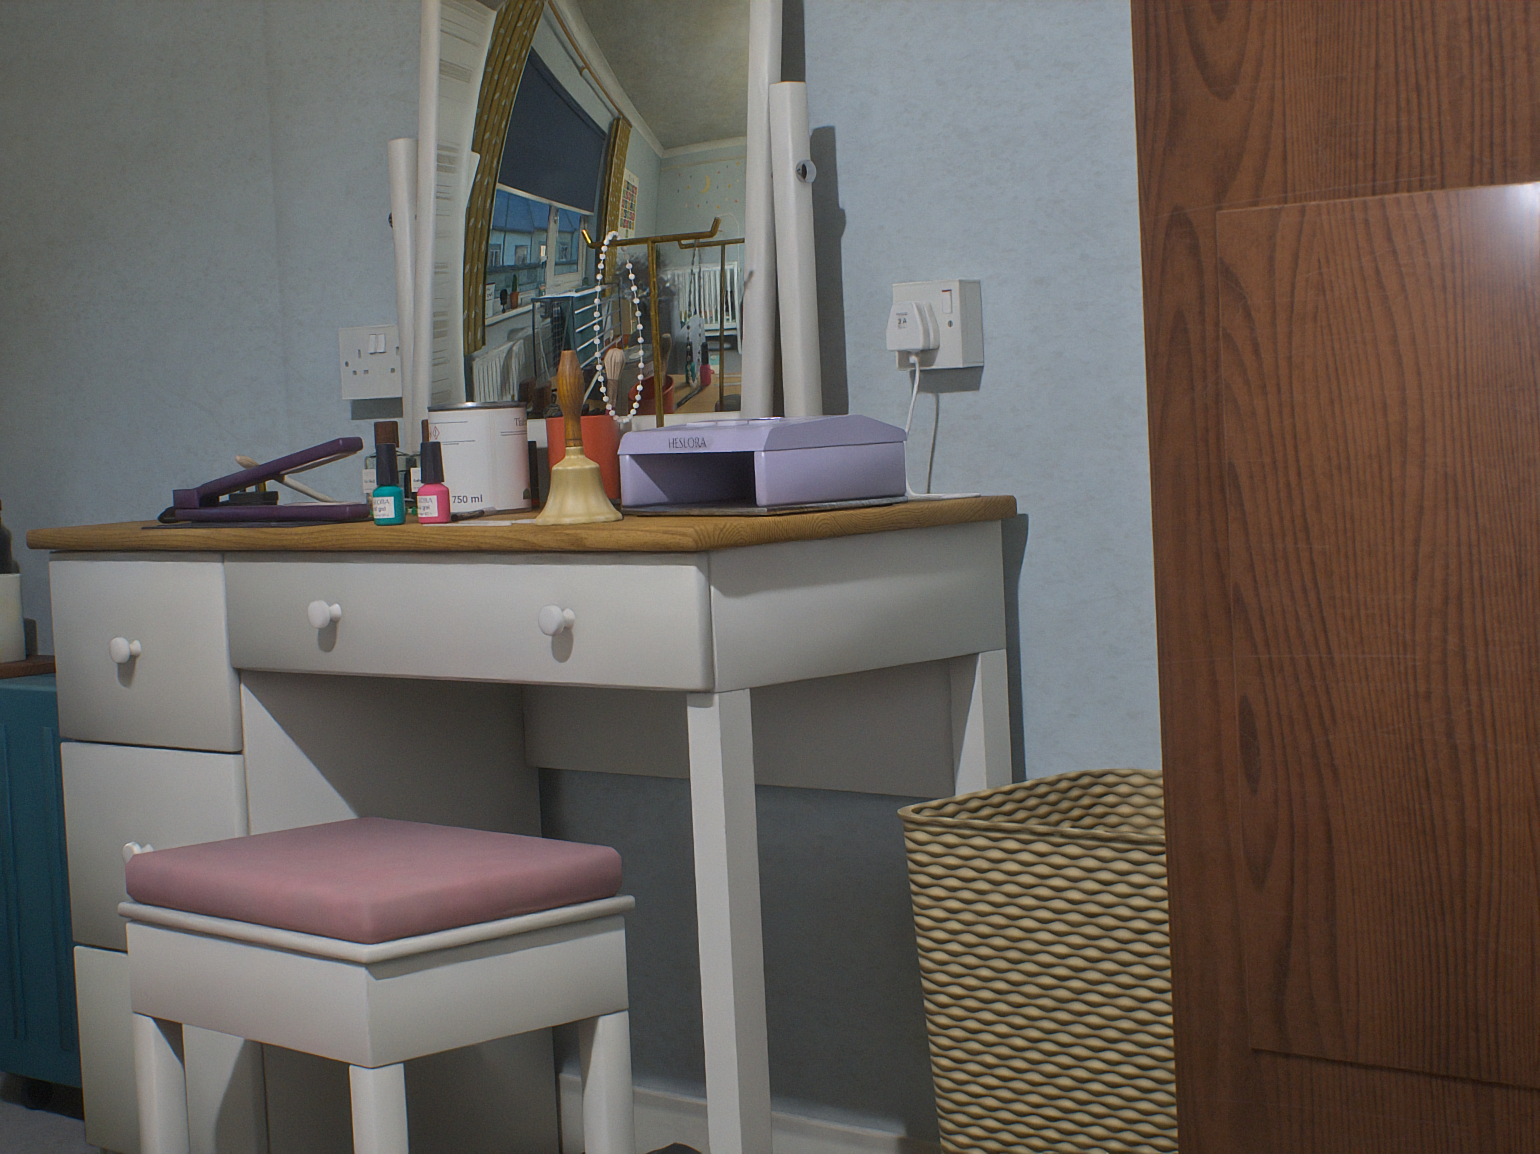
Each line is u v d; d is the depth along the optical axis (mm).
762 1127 2634
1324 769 1976
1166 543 2056
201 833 3109
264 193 3685
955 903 2530
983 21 2880
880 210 2990
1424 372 1900
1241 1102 2049
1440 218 1884
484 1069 3313
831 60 3020
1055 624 2877
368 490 3268
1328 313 1946
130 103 3866
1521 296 1849
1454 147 1877
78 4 3930
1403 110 1900
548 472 3364
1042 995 2476
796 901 3147
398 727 3220
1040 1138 2498
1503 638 1876
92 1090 3291
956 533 2825
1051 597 2878
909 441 2988
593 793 3354
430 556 2816
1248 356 1992
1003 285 2889
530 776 3361
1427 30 1884
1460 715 1902
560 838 3399
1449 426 1891
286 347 3679
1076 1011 2453
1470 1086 1923
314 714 3136
